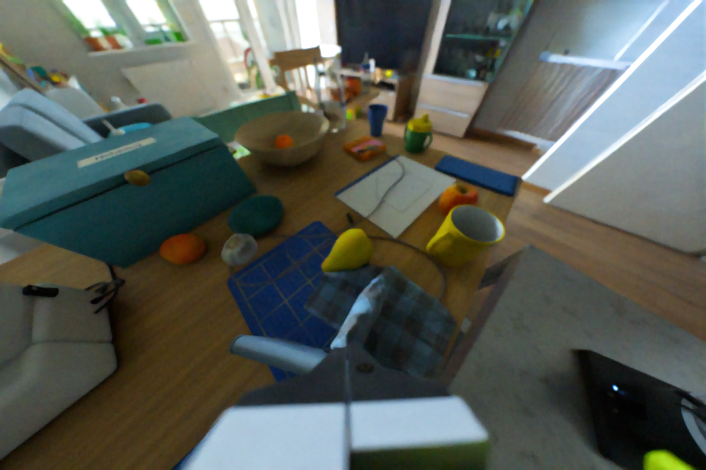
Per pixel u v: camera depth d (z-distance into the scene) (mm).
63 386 172
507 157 1904
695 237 1053
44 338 177
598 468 202
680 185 964
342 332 113
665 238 1140
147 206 289
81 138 983
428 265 305
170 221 326
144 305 269
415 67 2056
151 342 238
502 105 1966
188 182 316
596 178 1160
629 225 1210
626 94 957
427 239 340
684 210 1013
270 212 385
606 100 1014
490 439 220
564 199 1344
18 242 577
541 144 1864
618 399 229
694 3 730
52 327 187
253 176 482
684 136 858
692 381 247
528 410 235
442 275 290
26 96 887
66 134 827
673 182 973
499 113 2026
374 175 466
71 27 1662
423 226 360
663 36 814
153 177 276
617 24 1256
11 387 146
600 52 1374
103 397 202
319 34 2533
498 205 395
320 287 276
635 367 260
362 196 414
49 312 194
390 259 314
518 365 266
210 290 283
